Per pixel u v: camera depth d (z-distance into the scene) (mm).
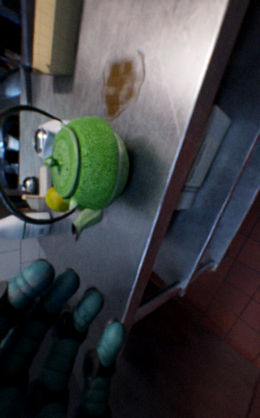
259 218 917
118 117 293
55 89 503
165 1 212
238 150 478
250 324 977
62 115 475
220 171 516
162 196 233
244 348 1007
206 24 178
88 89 362
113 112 302
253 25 437
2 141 2448
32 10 628
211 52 177
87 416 70
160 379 808
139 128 258
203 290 1176
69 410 658
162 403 726
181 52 200
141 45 245
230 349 1017
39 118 639
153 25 228
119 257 314
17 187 2038
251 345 979
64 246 521
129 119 273
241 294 1002
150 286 1431
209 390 801
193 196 565
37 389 70
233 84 478
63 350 79
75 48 395
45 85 567
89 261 404
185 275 626
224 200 512
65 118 461
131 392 742
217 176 523
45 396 68
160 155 231
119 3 275
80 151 210
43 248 702
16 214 196
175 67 207
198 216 576
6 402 57
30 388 73
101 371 80
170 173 222
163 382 798
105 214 341
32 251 784
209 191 544
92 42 341
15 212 196
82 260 432
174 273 662
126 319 325
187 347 981
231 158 492
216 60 185
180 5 198
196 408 730
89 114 365
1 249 693
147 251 266
